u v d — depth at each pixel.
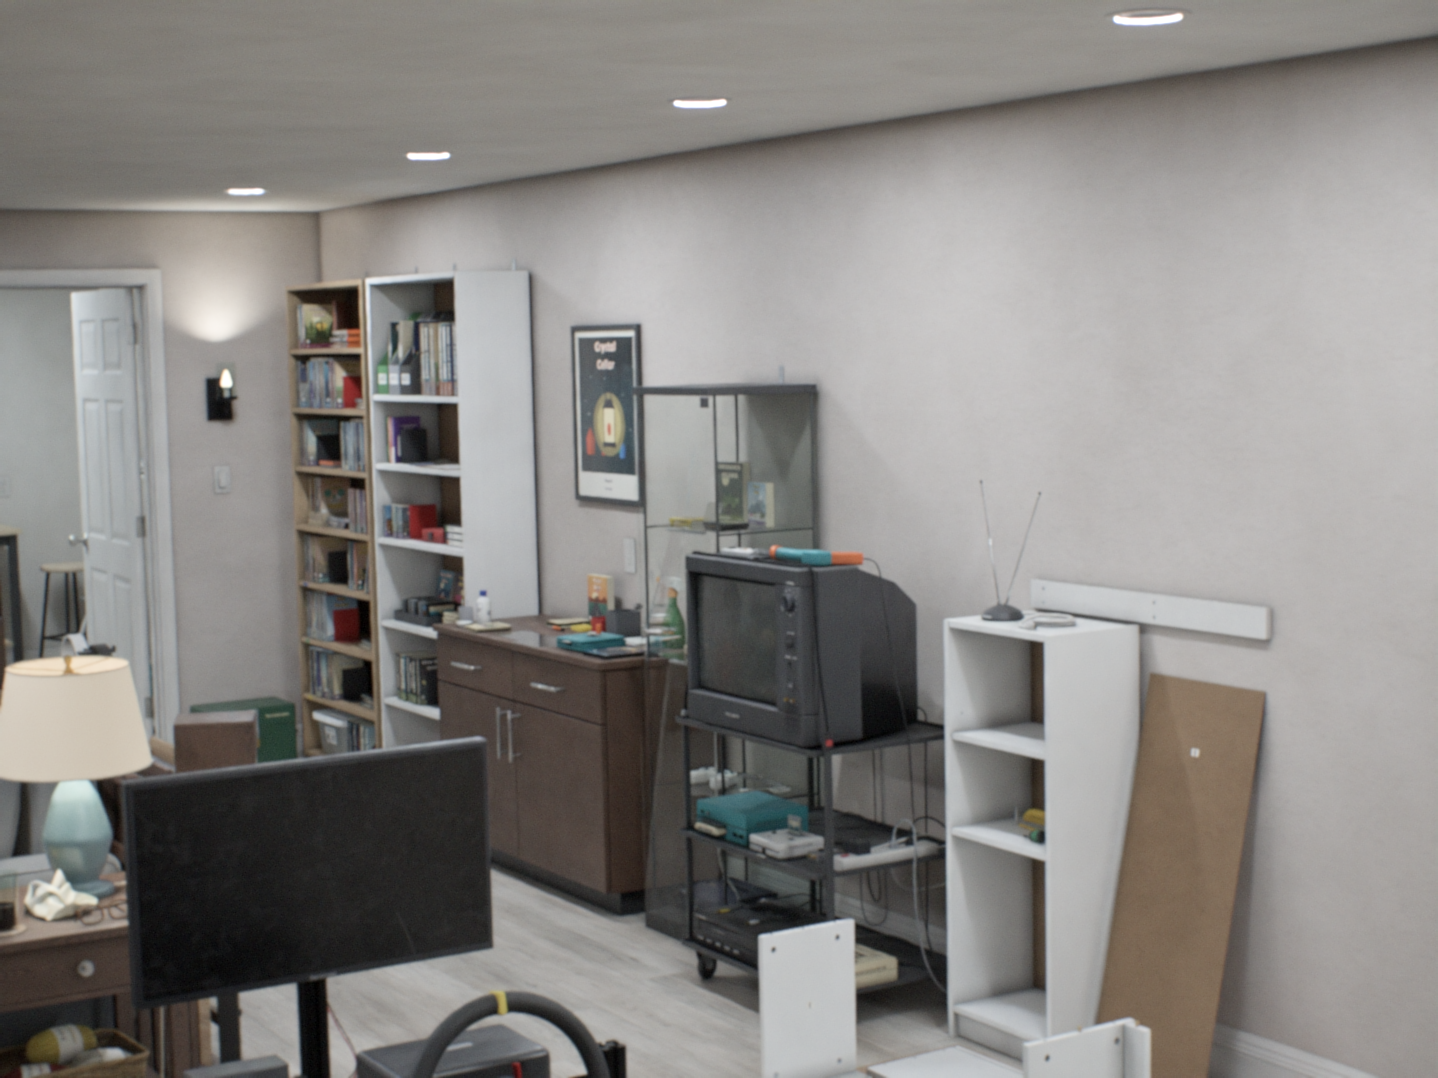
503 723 7.386
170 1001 3.485
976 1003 5.652
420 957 3.709
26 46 4.225
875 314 6.236
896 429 6.189
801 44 4.491
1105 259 5.419
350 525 8.841
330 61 4.581
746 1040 5.663
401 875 3.680
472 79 4.959
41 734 4.742
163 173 7.361
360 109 5.530
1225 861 5.086
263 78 4.839
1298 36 4.504
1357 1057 4.892
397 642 8.634
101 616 10.031
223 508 9.493
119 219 9.176
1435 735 4.651
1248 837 5.136
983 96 5.555
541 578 8.072
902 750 6.265
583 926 6.806
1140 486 5.368
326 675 9.179
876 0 3.917
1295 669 4.978
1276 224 4.936
